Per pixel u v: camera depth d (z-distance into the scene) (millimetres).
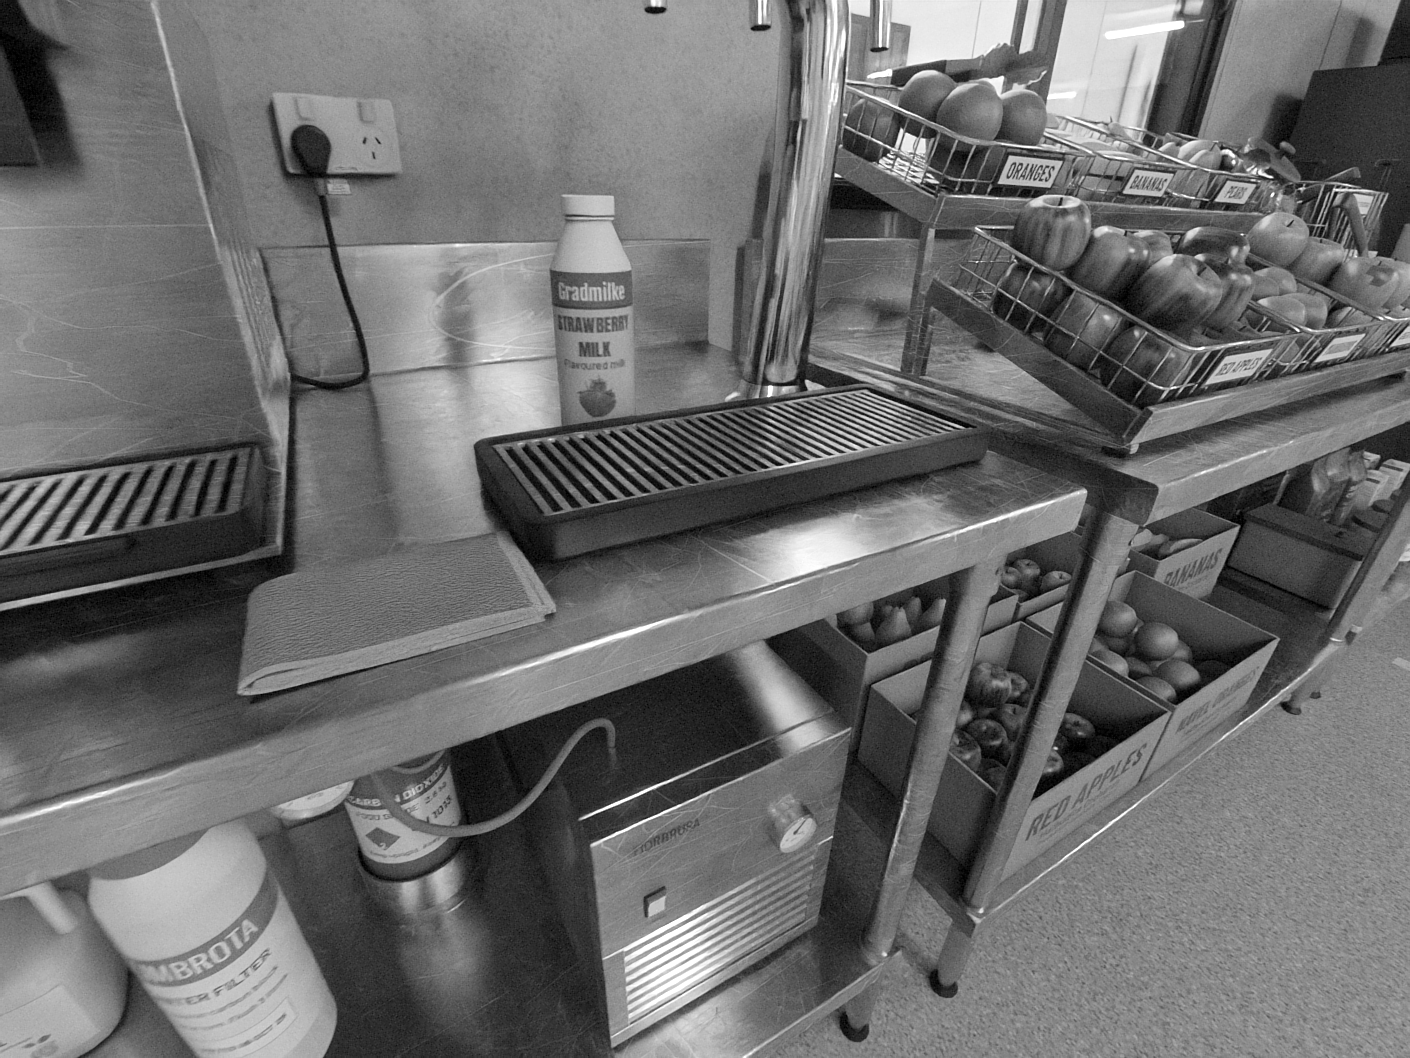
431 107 725
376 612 327
